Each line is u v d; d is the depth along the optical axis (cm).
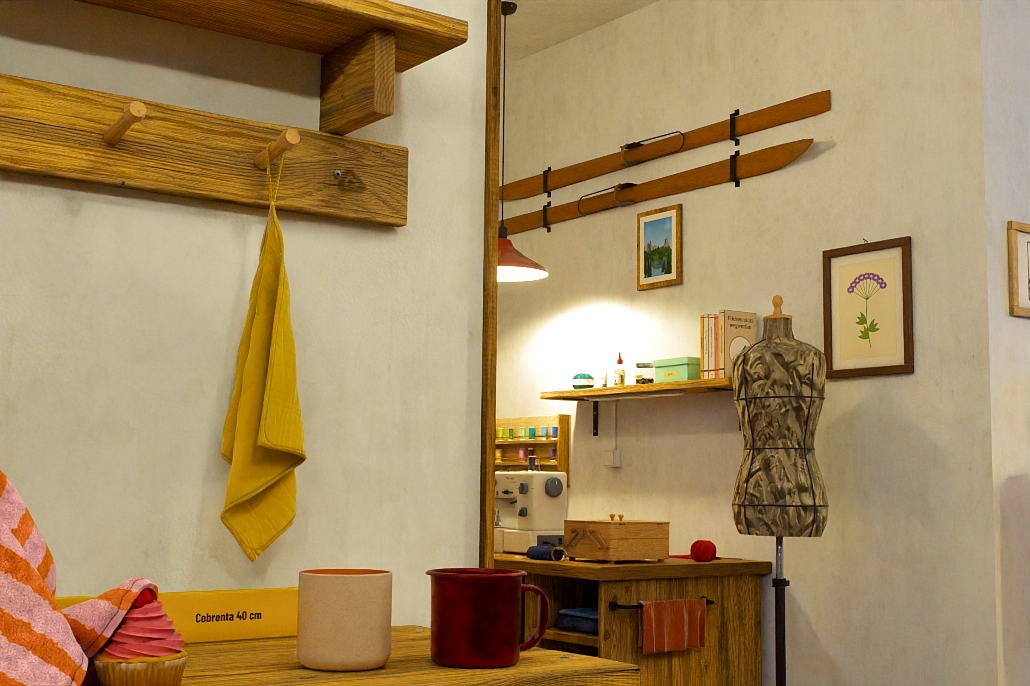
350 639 109.8
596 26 541.7
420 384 151.2
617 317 518.8
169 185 133.1
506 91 592.5
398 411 149.2
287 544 139.9
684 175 490.1
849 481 420.3
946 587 388.5
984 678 376.2
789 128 452.1
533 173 571.3
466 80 158.3
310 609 110.8
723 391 468.7
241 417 131.1
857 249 421.9
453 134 156.6
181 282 135.3
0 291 124.8
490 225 157.3
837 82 436.2
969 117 393.7
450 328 154.2
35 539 100.1
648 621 404.0
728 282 470.6
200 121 135.6
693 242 486.7
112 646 95.1
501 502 491.2
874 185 420.7
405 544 148.3
